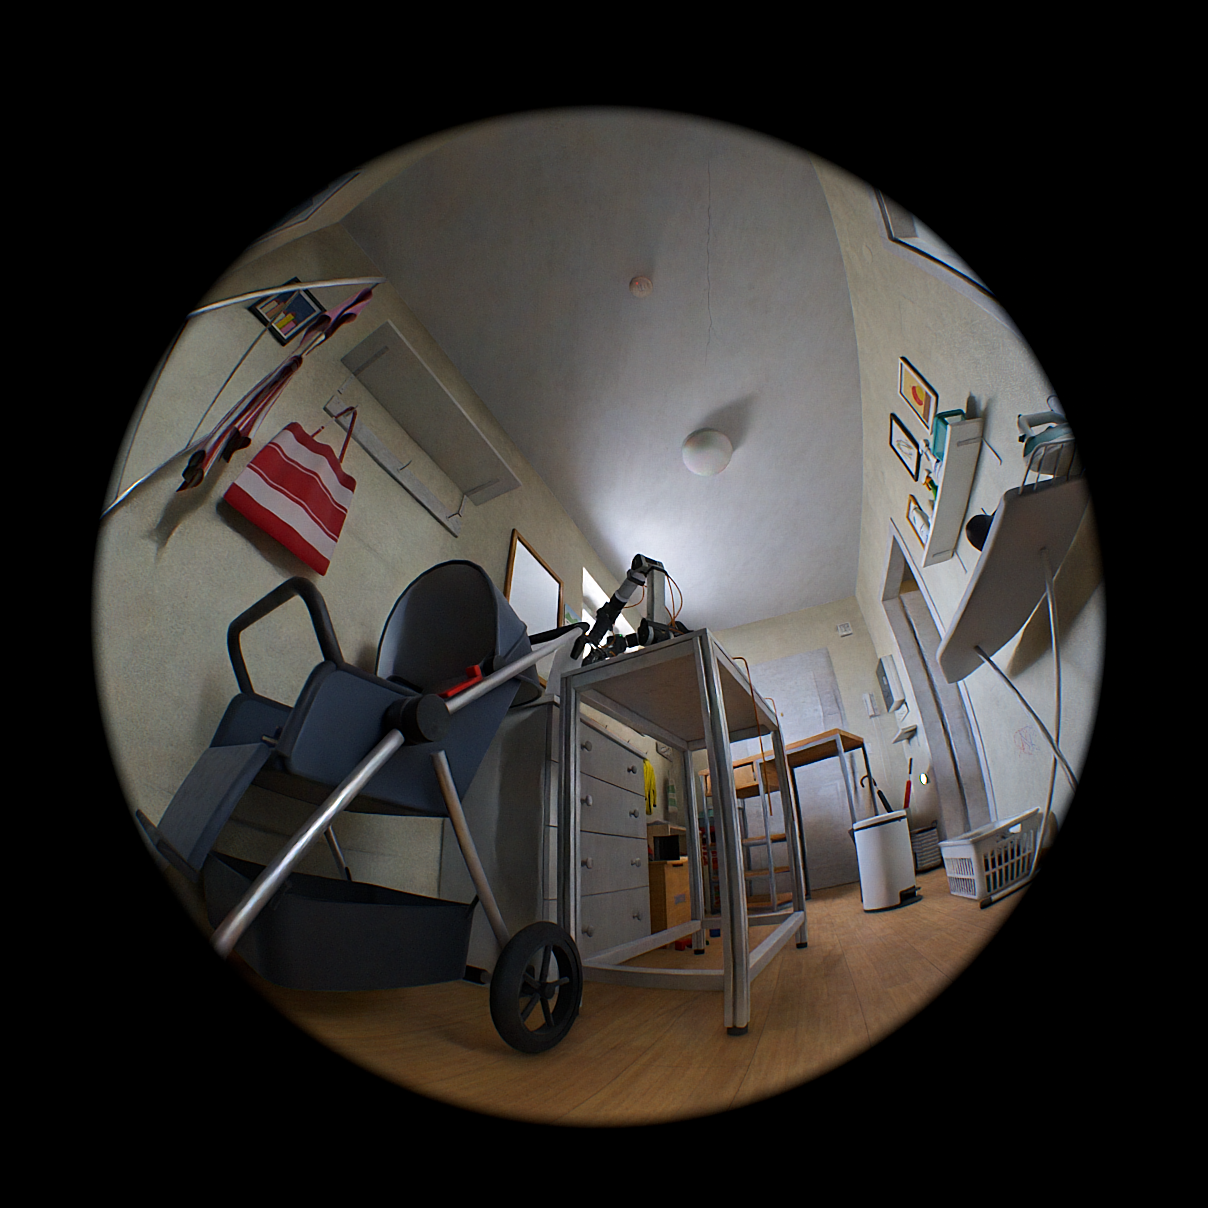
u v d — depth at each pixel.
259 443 0.871
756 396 2.078
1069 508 0.534
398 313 1.520
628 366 1.961
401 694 0.616
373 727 0.548
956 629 0.974
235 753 0.427
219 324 0.689
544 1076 0.389
